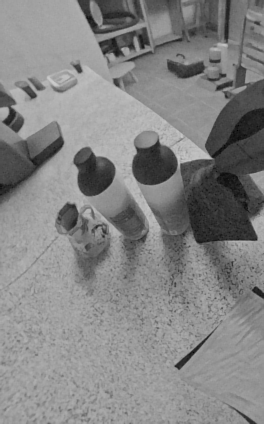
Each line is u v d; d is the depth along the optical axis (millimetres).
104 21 1955
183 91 1884
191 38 2672
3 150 354
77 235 293
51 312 314
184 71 1890
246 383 277
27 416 256
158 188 228
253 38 1144
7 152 360
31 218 391
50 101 579
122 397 262
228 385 277
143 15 1976
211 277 351
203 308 332
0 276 337
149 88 1939
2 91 306
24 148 415
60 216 289
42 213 395
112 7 2043
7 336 295
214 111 1746
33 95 581
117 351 298
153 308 331
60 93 597
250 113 181
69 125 509
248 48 1246
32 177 438
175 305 334
